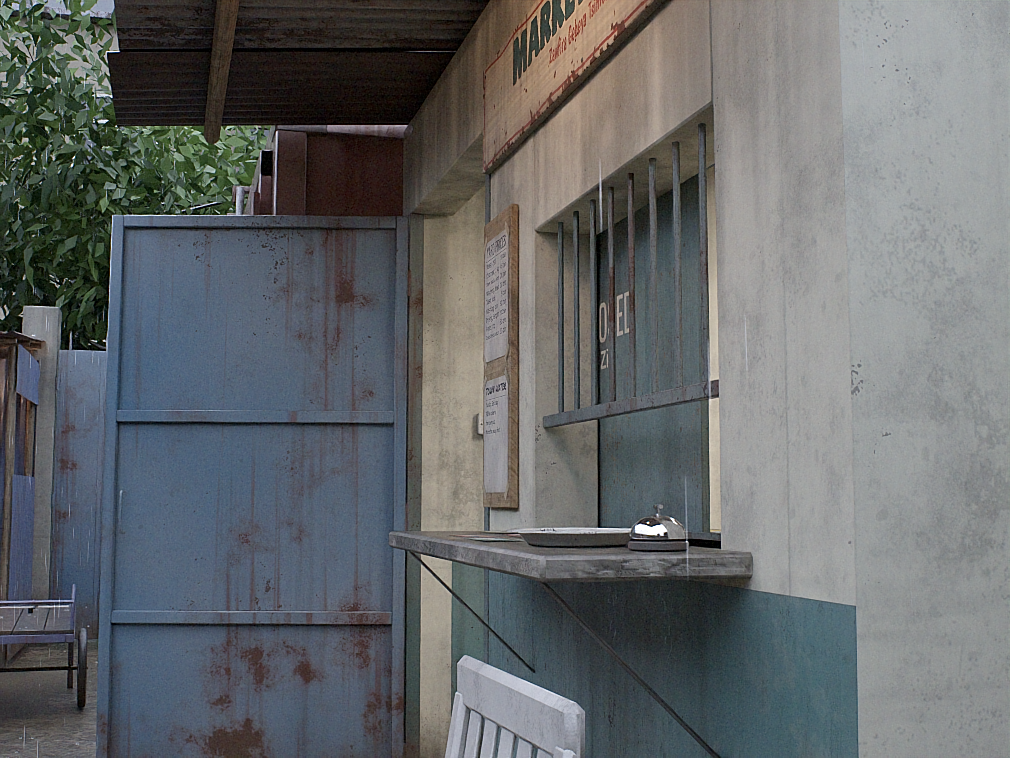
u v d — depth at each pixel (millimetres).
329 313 3918
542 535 1757
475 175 3515
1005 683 1388
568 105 2398
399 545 2430
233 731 3775
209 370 3887
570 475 2579
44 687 6554
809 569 1444
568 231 2608
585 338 2619
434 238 4001
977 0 1472
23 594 7829
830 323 1415
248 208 4814
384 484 3868
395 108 4004
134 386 3874
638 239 2433
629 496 2440
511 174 2795
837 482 1389
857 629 1340
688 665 1768
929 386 1397
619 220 2502
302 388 3891
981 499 1402
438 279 3991
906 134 1422
